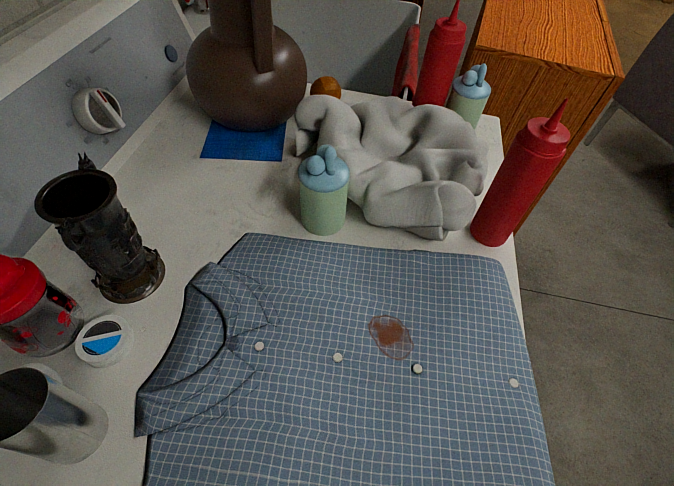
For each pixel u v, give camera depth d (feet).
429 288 1.428
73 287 1.391
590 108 3.681
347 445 1.104
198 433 1.107
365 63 4.188
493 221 1.543
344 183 1.428
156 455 1.077
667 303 5.161
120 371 1.222
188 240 1.560
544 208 6.127
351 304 1.372
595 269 5.431
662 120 5.854
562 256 5.533
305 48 4.193
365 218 1.633
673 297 5.231
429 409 1.178
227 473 1.031
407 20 3.791
